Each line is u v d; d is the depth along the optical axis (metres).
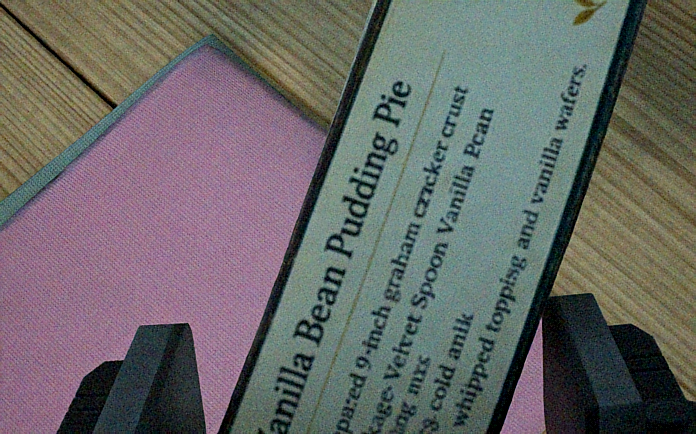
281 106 0.446
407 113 0.153
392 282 0.149
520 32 0.154
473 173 0.151
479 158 0.151
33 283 0.418
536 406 0.380
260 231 0.421
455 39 0.154
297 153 0.433
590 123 0.151
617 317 0.406
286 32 0.475
